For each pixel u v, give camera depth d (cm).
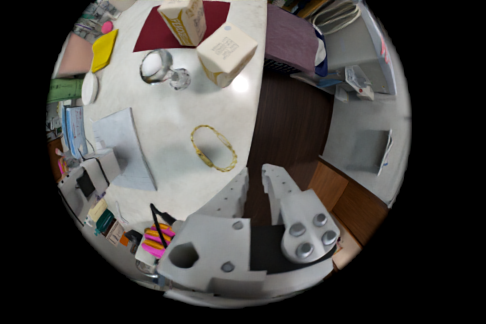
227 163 20.6
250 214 121.4
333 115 97.9
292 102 99.5
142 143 18.7
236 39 7.7
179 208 22.0
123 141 17.2
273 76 94.1
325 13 37.9
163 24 14.8
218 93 18.4
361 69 30.5
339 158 80.9
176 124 18.7
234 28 7.5
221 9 15.2
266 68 87.9
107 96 16.0
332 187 134.2
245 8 15.5
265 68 88.6
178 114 18.4
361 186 42.0
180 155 19.7
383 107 30.1
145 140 18.6
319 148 112.3
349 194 126.4
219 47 7.8
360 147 56.2
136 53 15.4
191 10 7.5
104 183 9.4
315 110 103.2
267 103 97.9
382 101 30.7
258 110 98.3
